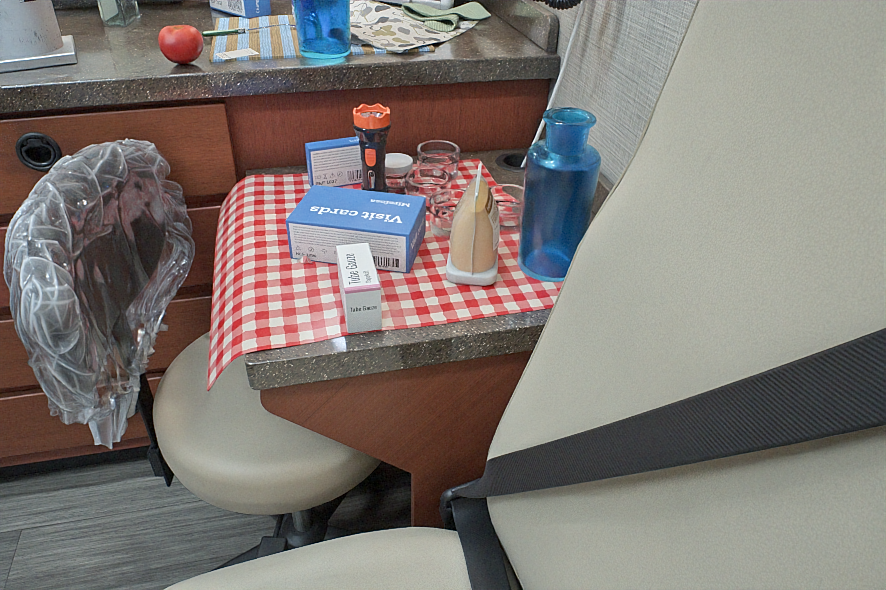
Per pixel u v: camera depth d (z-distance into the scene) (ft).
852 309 1.130
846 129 1.140
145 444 4.559
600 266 1.828
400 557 2.498
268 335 2.386
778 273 1.298
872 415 1.027
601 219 1.821
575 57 3.348
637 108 2.823
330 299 2.586
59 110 3.149
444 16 3.889
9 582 4.021
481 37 3.769
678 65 1.575
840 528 1.142
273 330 2.412
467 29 3.897
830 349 1.128
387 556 2.492
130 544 4.281
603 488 1.884
